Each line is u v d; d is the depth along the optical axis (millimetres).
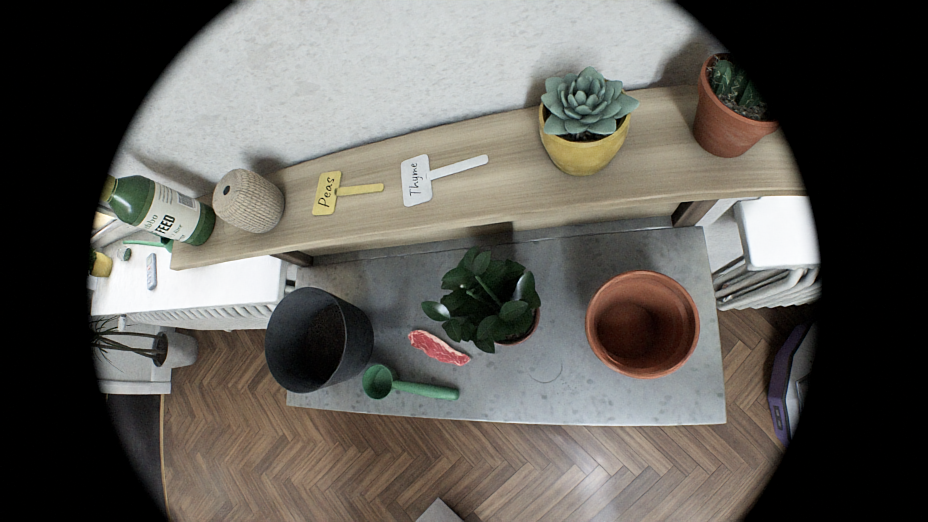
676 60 280
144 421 2264
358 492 1556
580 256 603
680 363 407
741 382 1134
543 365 588
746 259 546
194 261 485
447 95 348
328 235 398
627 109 240
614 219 589
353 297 749
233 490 1820
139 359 1999
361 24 258
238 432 1882
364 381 655
